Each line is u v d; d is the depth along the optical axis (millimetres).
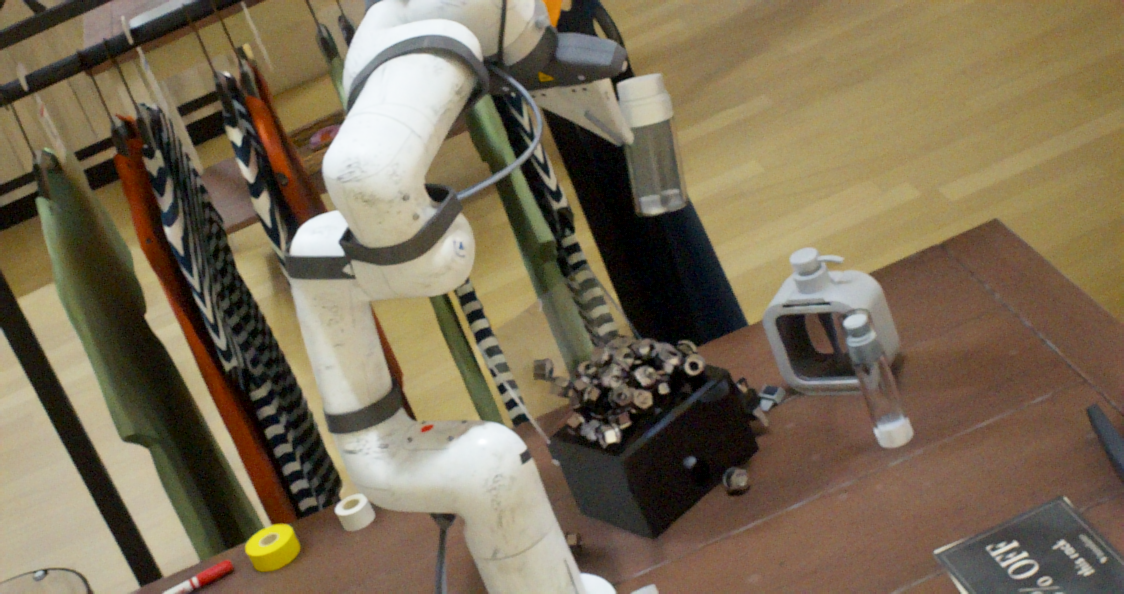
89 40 4864
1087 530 1777
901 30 4986
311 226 1774
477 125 2663
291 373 2921
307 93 6380
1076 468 1865
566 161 2633
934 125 4458
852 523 1929
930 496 1917
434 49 1714
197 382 4803
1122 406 1919
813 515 1966
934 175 4253
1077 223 3851
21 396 5148
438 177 5336
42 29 2496
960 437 1981
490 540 1761
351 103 1778
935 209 4123
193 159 5323
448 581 2119
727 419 2075
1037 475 1879
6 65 6147
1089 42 4513
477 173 5255
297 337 4804
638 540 2047
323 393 1802
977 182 4152
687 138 4925
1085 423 1919
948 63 4711
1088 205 3893
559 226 2471
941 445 1982
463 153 5416
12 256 6125
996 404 2006
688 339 2743
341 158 1660
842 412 2104
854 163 4451
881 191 4285
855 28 5111
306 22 6424
